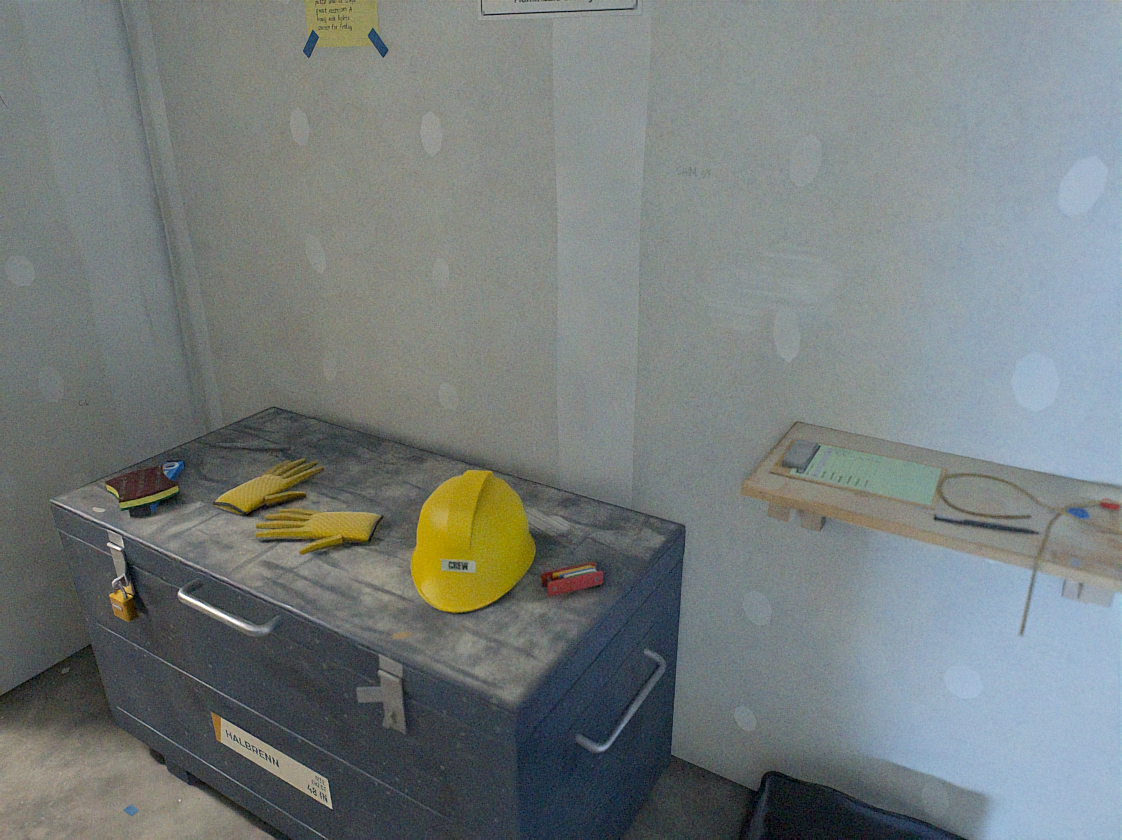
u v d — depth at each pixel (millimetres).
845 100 1324
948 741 1624
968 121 1245
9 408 2114
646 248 1600
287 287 2193
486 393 1950
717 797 1919
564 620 1377
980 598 1490
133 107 2227
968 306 1334
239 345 2391
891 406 1455
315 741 1521
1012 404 1350
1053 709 1490
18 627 2249
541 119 1624
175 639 1682
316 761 1546
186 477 1861
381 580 1486
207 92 2097
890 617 1598
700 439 1684
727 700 1885
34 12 1978
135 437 2431
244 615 1499
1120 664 1402
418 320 1984
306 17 1843
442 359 1987
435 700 1277
